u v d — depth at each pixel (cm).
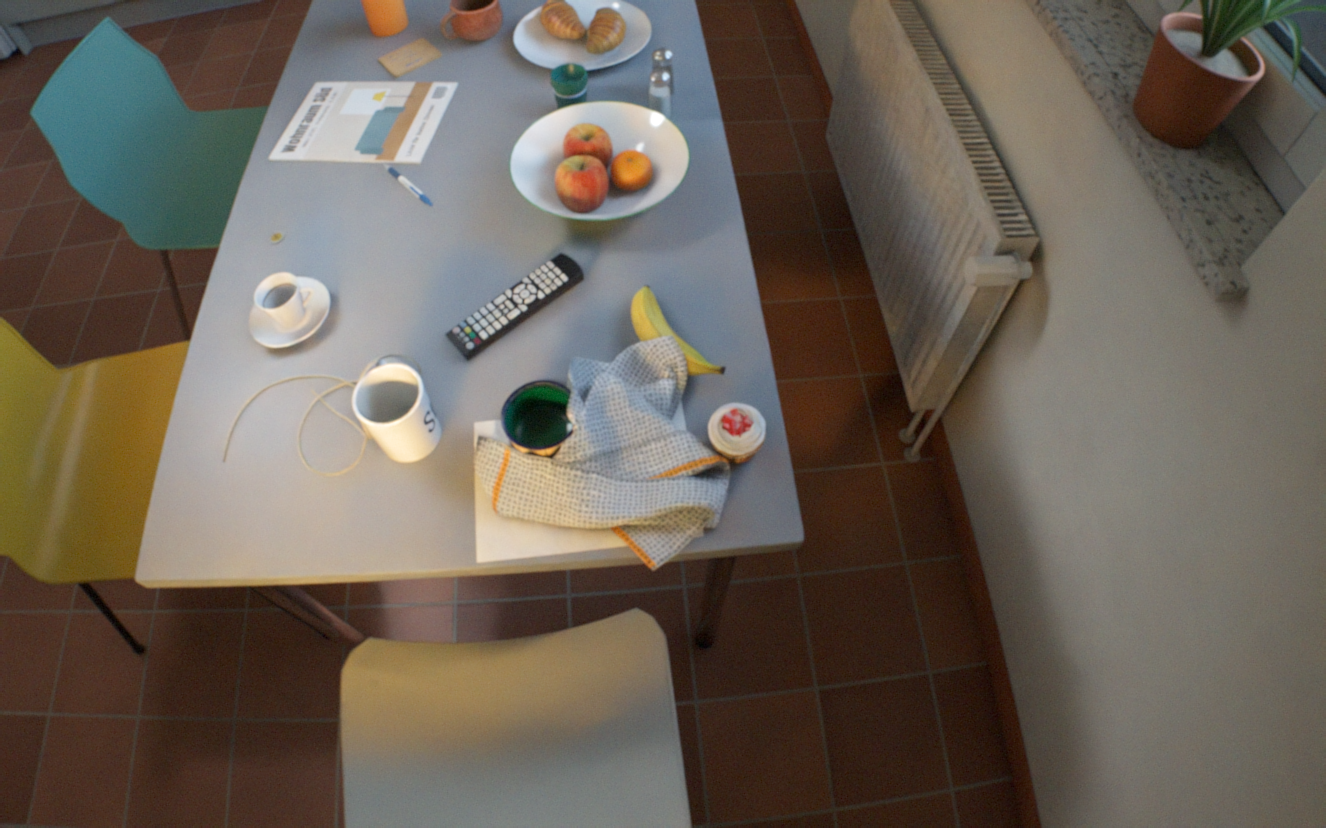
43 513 112.5
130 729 137.1
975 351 133.5
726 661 147.8
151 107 151.3
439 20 136.3
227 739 137.5
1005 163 126.8
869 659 147.6
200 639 147.9
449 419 91.1
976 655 147.3
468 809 93.9
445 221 108.0
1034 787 126.7
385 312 99.6
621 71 126.2
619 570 157.6
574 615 152.7
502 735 99.0
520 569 82.7
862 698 143.6
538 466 83.0
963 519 156.7
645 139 112.1
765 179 216.6
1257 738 72.3
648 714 98.8
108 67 137.8
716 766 137.4
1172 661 88.8
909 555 158.8
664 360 90.4
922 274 148.1
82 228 212.5
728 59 247.5
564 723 99.7
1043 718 124.4
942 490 166.5
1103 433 104.9
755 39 254.2
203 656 146.1
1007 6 116.9
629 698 100.2
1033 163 117.3
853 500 165.5
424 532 83.7
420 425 83.4
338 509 85.0
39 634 146.5
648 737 97.4
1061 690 118.3
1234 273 73.1
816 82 239.6
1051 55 106.5
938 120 130.8
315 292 100.1
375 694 99.6
